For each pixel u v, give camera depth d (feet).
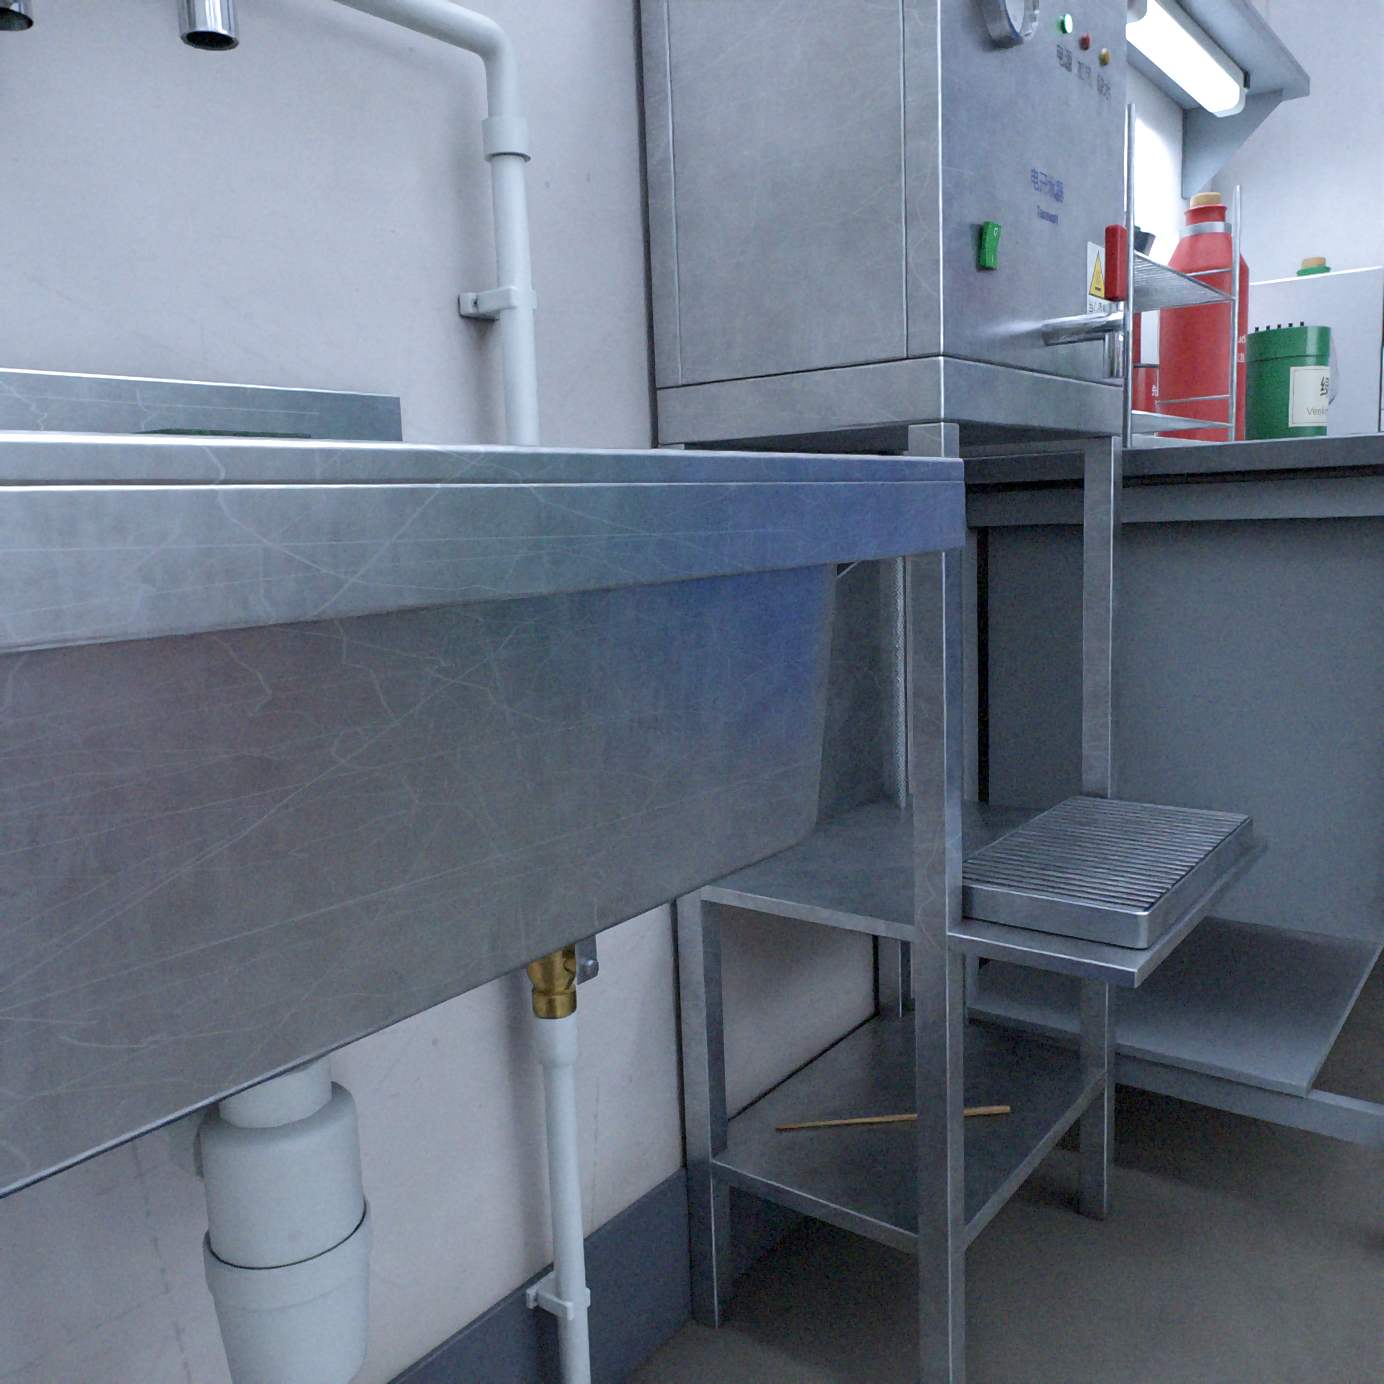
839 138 3.077
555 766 1.427
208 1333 2.581
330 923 1.194
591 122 3.313
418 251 2.868
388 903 1.250
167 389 2.350
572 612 1.415
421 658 1.242
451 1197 3.117
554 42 3.185
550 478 1.216
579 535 1.255
